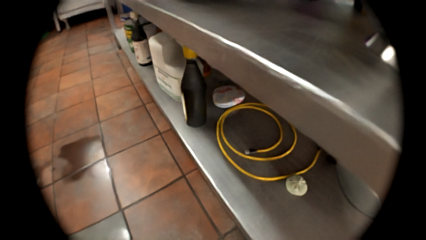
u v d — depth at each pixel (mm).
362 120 75
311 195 344
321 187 357
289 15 223
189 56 348
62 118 693
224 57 151
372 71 112
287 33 161
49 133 628
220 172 385
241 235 406
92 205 441
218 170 388
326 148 98
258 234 293
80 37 1510
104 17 2076
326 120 92
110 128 660
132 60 788
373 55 137
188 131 472
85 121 683
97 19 2020
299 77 100
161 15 241
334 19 232
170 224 422
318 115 95
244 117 517
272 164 401
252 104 562
